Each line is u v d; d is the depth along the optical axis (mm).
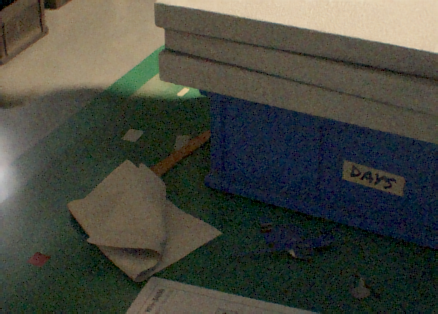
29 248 1159
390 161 1126
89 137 1362
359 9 1117
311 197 1198
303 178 1190
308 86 1102
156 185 1204
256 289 1096
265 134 1186
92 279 1112
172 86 1478
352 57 1068
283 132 1174
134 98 1450
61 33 1635
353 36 1060
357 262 1133
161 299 1081
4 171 1294
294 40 1087
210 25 1121
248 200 1236
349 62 1074
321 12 1110
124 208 1183
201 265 1132
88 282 1108
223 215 1211
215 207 1225
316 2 1133
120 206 1185
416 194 1130
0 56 1528
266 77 1120
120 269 1127
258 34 1102
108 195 1214
